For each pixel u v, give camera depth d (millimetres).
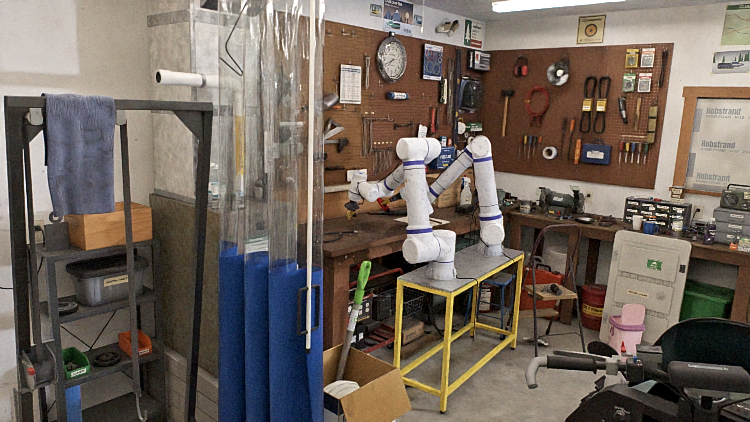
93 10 2767
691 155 4454
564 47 5005
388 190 3691
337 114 4137
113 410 3027
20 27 2543
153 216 3090
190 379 2204
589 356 1515
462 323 4696
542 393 3577
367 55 4285
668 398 1813
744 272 3822
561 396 3548
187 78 2477
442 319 4769
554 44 5089
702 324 4156
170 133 2910
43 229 2744
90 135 1617
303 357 2109
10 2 2499
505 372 3845
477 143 3637
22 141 1505
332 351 2687
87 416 2962
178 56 2763
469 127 5480
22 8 2537
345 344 2685
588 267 5078
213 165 2753
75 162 1587
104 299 2772
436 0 4506
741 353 3693
